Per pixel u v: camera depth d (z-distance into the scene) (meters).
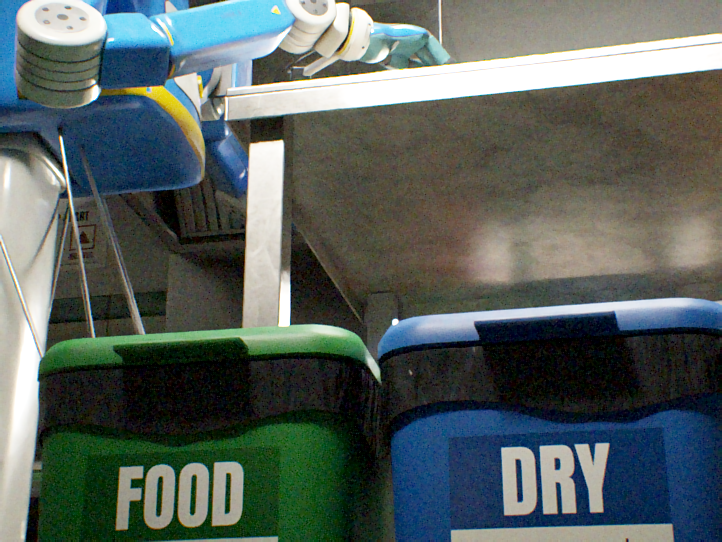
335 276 1.919
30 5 1.511
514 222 1.787
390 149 1.588
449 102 1.481
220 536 0.993
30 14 1.498
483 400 0.981
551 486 0.952
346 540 1.001
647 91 1.459
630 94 1.465
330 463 1.006
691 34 4.098
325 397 1.015
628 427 0.954
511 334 0.987
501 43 4.229
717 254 1.889
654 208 1.744
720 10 4.106
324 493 0.997
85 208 4.337
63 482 1.033
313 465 1.001
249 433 1.015
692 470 0.936
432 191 1.697
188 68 1.598
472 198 1.717
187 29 1.576
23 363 1.785
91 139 1.859
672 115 1.510
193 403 1.028
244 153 2.340
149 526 1.006
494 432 0.975
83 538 1.013
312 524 0.987
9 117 1.805
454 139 1.564
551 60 1.404
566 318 0.959
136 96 1.779
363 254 1.894
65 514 1.024
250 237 1.431
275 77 3.528
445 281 1.991
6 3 1.838
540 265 1.930
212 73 2.109
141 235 4.262
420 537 0.966
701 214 1.761
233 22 1.612
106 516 1.015
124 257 4.247
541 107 1.492
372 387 1.071
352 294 2.022
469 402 0.986
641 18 4.154
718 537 0.924
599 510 0.940
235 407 1.020
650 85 1.447
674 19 4.128
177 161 1.931
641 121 1.523
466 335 0.996
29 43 1.482
